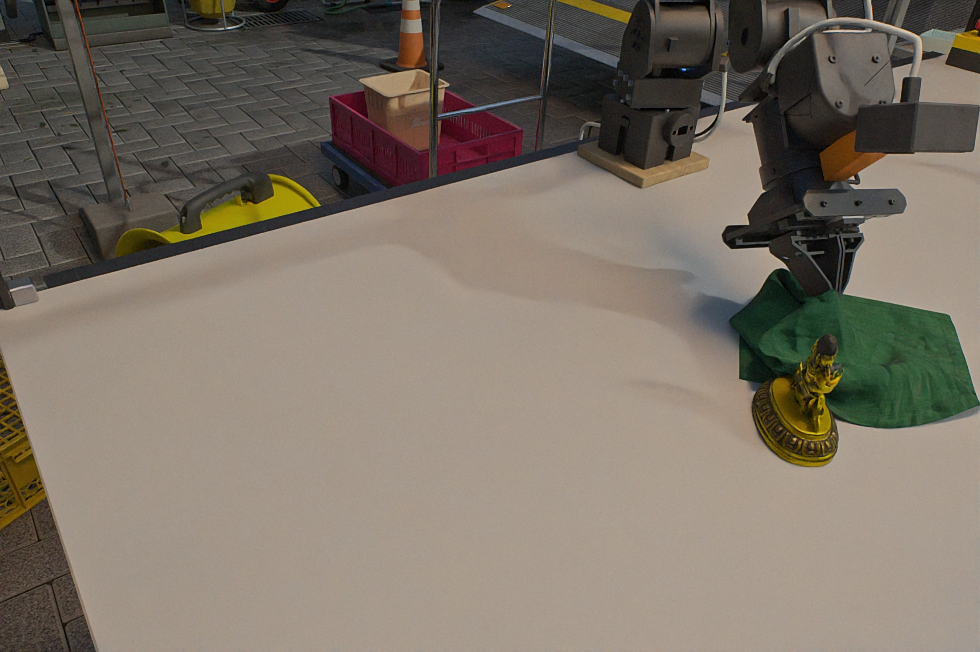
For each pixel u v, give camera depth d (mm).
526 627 423
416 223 809
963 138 517
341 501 492
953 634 430
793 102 566
